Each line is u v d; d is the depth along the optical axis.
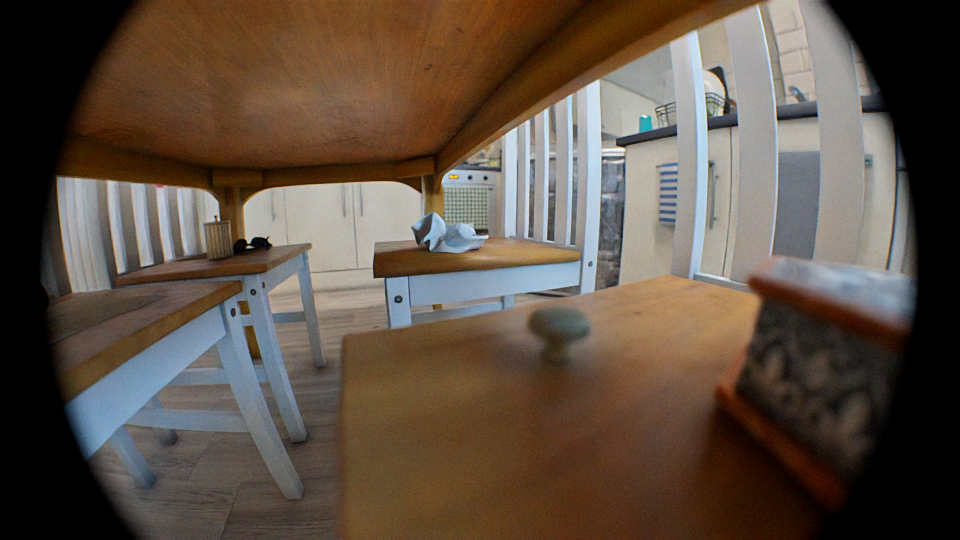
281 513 0.336
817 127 0.390
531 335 0.171
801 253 0.461
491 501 0.062
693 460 0.065
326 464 0.476
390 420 0.095
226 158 0.534
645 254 1.067
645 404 0.097
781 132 0.491
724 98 0.733
